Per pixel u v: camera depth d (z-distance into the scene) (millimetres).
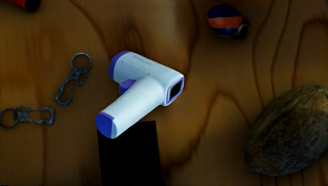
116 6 818
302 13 802
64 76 783
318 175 718
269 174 679
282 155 651
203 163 732
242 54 783
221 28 762
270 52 783
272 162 659
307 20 797
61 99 771
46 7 823
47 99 772
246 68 776
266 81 768
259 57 781
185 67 780
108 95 771
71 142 749
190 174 727
